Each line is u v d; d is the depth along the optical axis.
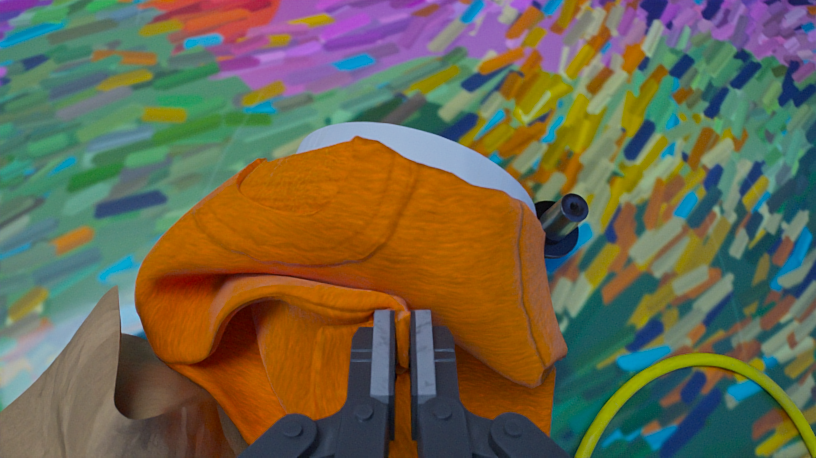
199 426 0.207
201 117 0.300
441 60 0.337
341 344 0.187
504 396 0.264
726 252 0.323
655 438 0.278
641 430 0.278
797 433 0.290
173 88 0.303
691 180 0.337
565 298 0.296
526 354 0.207
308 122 0.308
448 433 0.142
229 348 0.255
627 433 0.276
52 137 0.283
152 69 0.305
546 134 0.330
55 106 0.289
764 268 0.324
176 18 0.319
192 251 0.216
